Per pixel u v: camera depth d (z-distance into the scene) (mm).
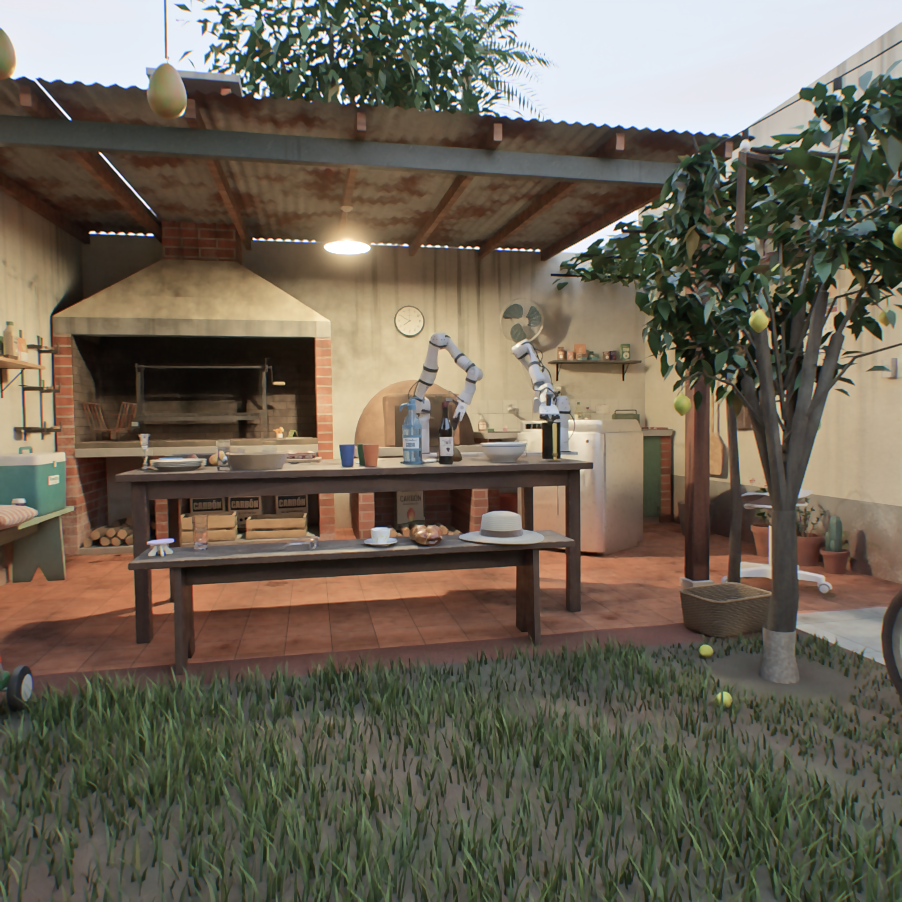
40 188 4504
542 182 4423
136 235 5838
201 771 1887
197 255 5457
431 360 3942
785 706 2263
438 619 3324
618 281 6377
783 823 1486
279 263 6087
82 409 5249
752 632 2940
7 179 4192
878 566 4067
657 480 6304
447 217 5277
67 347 5038
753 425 2524
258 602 3688
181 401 5837
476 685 2479
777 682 2468
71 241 5516
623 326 6780
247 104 3197
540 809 1681
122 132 3155
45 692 2374
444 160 3464
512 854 1425
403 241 6124
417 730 2122
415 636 3064
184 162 3984
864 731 2076
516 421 6584
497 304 6509
